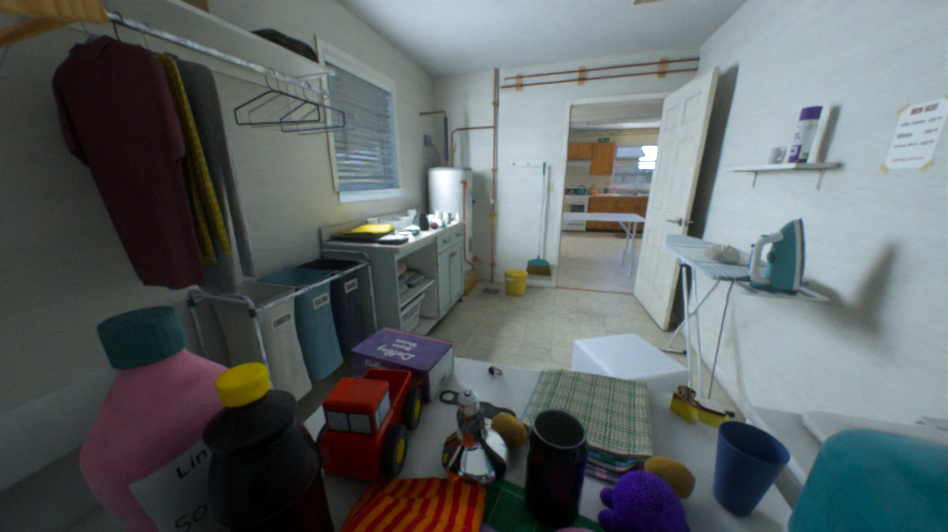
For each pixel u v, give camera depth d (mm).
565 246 6049
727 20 2254
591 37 2544
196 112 931
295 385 1459
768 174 1675
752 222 1785
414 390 483
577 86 3087
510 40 2589
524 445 457
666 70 2839
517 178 3517
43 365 940
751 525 346
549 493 325
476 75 3339
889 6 1074
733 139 2058
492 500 375
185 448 264
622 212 7260
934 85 923
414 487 380
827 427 455
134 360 244
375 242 2007
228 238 1030
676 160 2591
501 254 3833
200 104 914
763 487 331
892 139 1037
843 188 1213
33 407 622
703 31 2440
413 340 619
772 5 1739
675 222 2435
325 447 382
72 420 675
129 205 928
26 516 613
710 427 485
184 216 899
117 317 255
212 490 244
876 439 199
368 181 2506
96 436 233
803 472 408
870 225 1093
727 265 1470
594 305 3220
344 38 2088
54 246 944
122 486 233
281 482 253
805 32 1473
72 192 971
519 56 2931
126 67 776
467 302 3335
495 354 2337
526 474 353
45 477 637
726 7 2091
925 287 911
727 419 446
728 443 342
